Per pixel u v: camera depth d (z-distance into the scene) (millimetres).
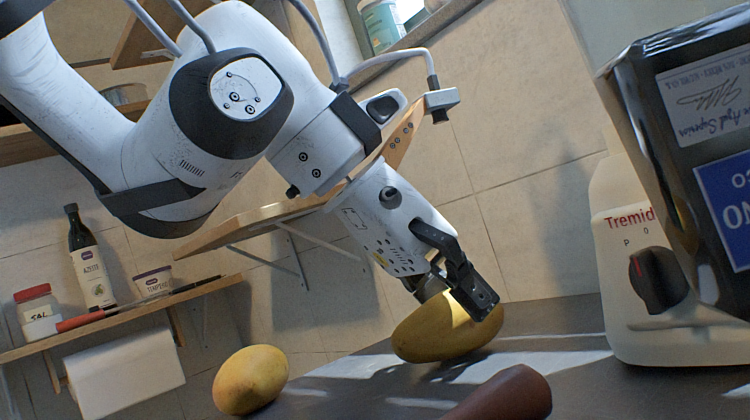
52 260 1651
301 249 1376
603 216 439
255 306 1673
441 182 950
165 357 1557
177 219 611
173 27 1251
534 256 838
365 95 1048
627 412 396
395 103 656
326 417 617
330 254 1278
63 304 1645
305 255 1368
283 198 1383
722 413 353
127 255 1733
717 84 287
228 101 544
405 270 658
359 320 1251
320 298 1362
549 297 835
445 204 955
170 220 611
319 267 1330
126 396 1504
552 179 782
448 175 934
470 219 919
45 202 1667
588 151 730
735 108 287
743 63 286
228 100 544
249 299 1695
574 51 712
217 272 1832
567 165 759
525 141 801
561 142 757
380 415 564
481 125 855
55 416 1595
